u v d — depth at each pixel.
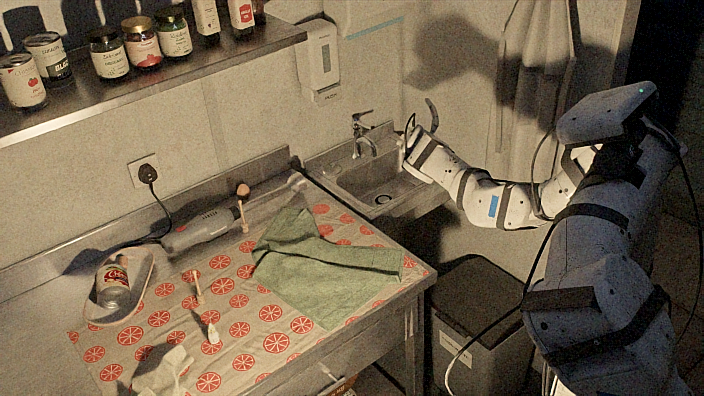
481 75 2.010
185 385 1.439
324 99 2.000
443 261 2.606
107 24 1.588
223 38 1.633
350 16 1.885
